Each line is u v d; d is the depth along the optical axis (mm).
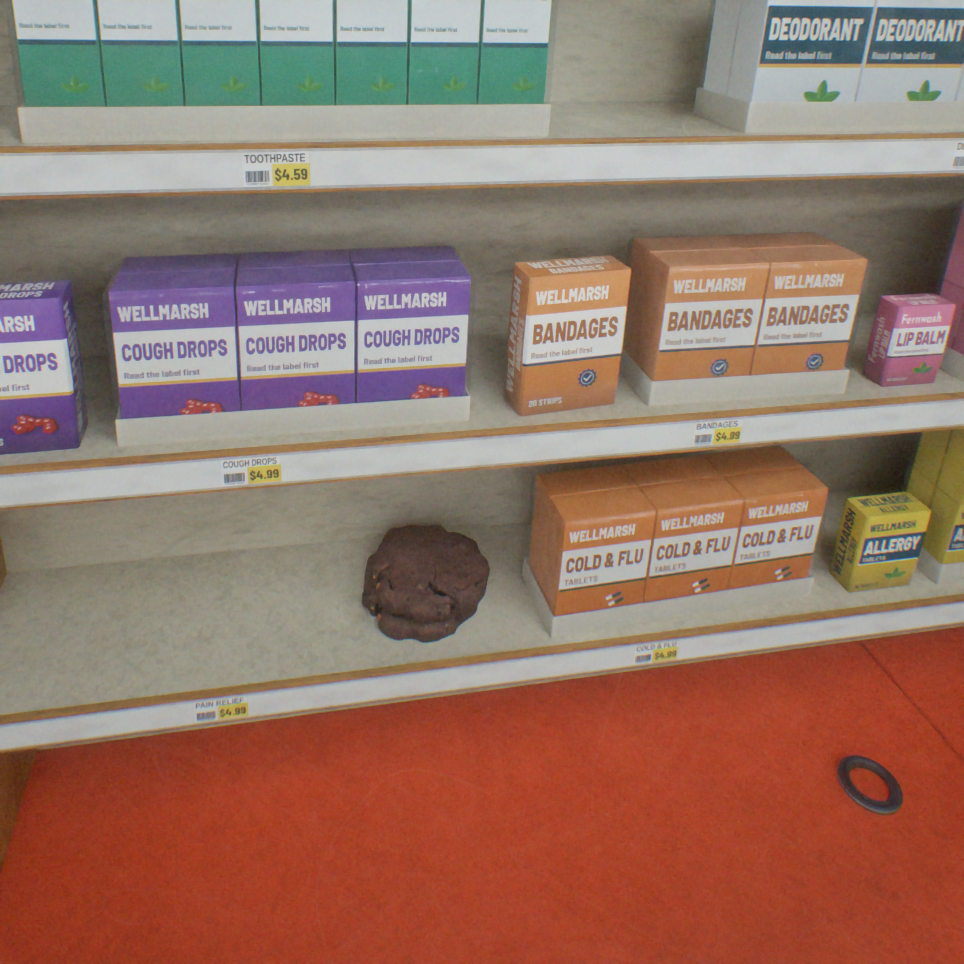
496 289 711
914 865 707
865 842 725
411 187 497
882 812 749
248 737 812
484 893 679
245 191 480
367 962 630
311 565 737
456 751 802
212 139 487
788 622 683
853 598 712
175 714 602
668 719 841
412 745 807
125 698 600
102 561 734
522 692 869
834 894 684
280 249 664
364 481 754
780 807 754
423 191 669
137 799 749
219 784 765
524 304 568
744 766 793
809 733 829
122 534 728
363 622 674
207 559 741
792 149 533
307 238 665
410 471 566
